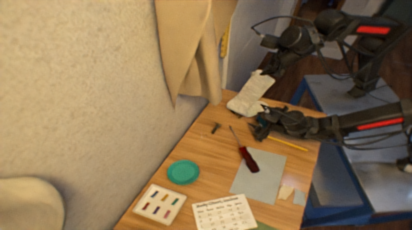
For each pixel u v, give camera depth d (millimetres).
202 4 361
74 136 376
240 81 1613
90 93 368
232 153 763
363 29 593
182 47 415
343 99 999
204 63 472
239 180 698
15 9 230
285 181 699
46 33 267
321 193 1182
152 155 699
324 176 1247
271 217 627
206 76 508
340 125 590
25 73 265
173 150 768
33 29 253
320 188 1200
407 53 2620
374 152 816
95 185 491
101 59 358
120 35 373
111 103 424
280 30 2336
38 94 290
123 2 350
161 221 613
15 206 233
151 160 709
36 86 283
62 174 388
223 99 937
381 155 808
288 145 789
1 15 222
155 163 750
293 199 662
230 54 935
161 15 367
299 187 687
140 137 582
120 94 437
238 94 881
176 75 483
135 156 601
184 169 707
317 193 1182
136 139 567
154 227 606
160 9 359
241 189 679
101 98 395
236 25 843
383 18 636
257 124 850
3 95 254
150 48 461
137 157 614
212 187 682
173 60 446
